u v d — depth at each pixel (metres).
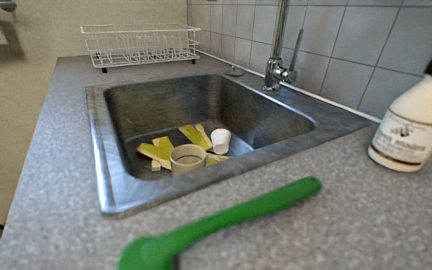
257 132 0.611
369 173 0.303
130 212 0.236
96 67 0.696
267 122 0.566
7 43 0.770
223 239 0.214
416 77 0.367
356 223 0.232
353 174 0.301
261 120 0.586
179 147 0.487
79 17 0.901
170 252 0.165
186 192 0.264
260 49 0.684
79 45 0.947
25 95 0.943
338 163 0.321
